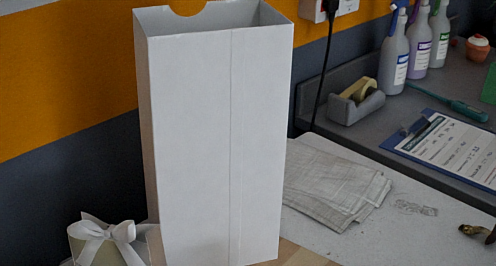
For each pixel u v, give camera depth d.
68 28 0.706
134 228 0.631
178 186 0.644
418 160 1.009
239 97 0.611
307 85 1.137
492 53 1.545
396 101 1.234
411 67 1.328
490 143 1.068
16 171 0.726
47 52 0.696
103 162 0.839
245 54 0.588
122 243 0.643
